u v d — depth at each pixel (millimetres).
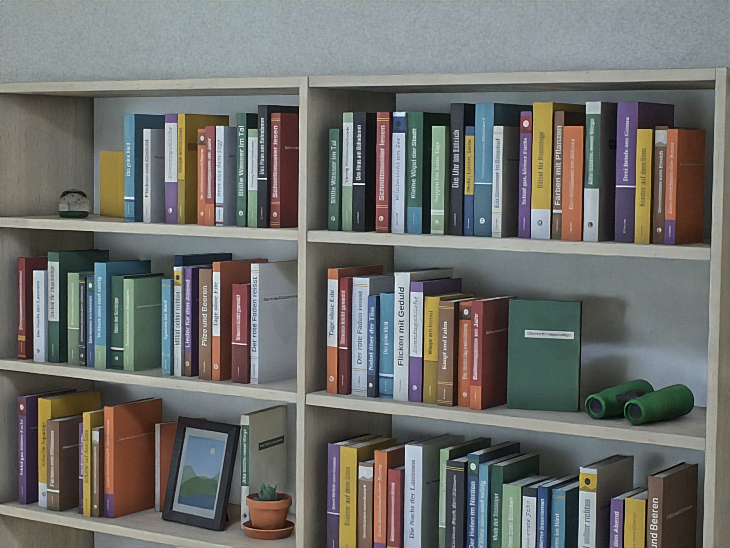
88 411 3295
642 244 2571
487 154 2744
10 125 3375
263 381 3063
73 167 3540
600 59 2932
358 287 2911
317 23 3271
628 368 2910
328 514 2968
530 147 2705
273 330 3082
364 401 2868
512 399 2784
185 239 3462
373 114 2895
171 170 3130
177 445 3280
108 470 3272
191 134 3124
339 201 2914
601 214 2650
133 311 3201
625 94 2884
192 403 3477
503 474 2766
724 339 2513
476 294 3075
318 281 2955
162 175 3179
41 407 3364
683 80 2506
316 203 2937
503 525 2762
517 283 3025
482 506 2780
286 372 3125
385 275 3009
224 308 3088
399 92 3092
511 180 2756
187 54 3461
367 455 2947
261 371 3056
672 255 2531
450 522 2813
